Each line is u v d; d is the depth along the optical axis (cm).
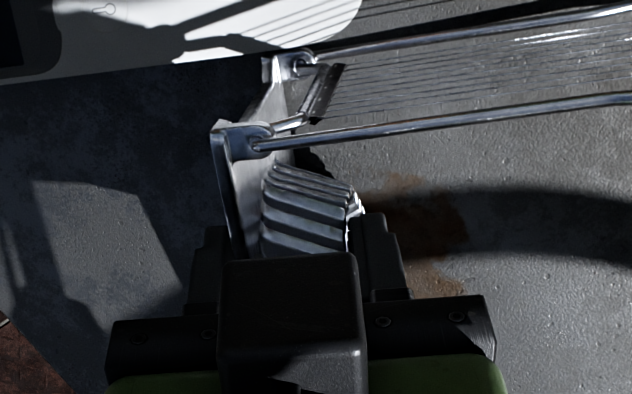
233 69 31.7
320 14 27.9
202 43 28.4
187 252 35.9
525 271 33.2
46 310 39.0
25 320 39.6
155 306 37.6
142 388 22.0
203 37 28.3
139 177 34.7
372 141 31.9
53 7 27.9
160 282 37.0
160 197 34.9
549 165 31.0
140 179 34.7
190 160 33.8
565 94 29.7
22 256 37.8
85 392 41.0
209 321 23.7
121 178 34.8
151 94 32.8
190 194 34.6
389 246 26.3
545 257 32.8
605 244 32.0
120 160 34.5
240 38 28.3
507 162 31.3
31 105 34.1
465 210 32.4
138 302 37.7
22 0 27.9
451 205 32.5
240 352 19.4
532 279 33.3
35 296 38.7
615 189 30.9
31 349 151.1
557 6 28.4
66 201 35.9
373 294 24.6
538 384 35.6
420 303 23.2
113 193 35.3
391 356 22.2
